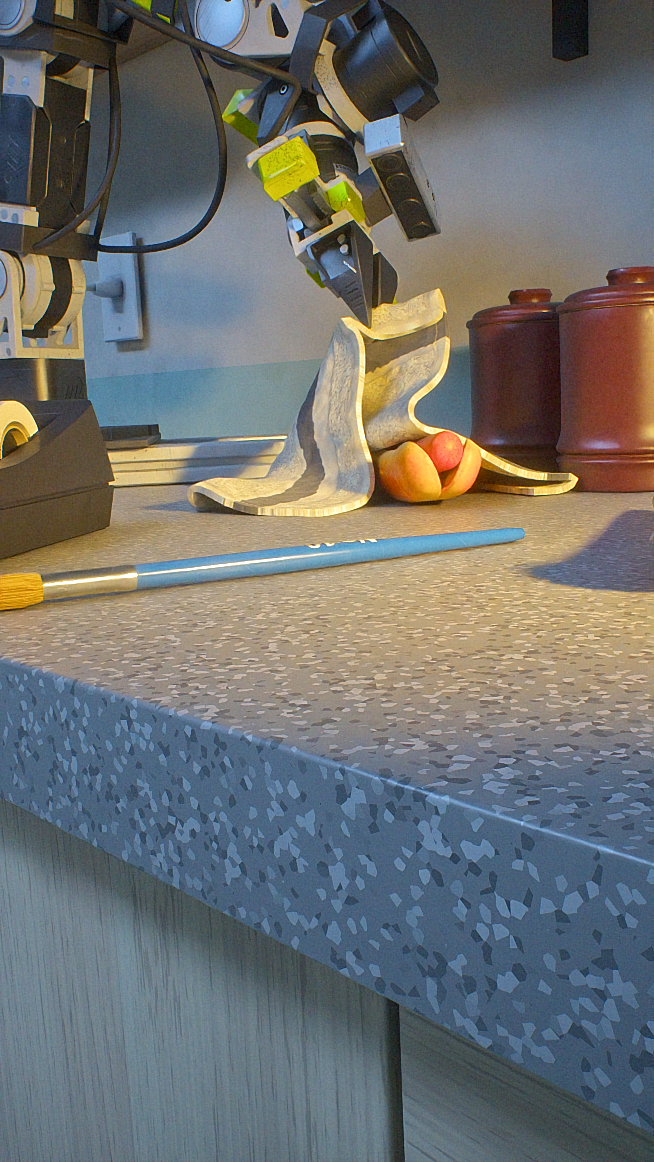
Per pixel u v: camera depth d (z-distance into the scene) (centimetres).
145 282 123.4
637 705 20.4
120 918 32.6
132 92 119.8
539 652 24.9
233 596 33.9
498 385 71.4
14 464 44.6
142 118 119.2
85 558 44.2
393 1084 24.7
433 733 19.3
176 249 118.2
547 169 82.6
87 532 52.1
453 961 16.6
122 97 121.4
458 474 55.9
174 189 116.9
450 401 93.1
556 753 18.0
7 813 37.5
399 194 67.6
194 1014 30.3
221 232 112.2
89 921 34.1
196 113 112.3
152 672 24.7
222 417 116.7
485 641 26.3
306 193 66.1
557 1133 20.9
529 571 36.1
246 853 20.3
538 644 25.7
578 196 81.0
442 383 93.4
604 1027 14.7
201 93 111.2
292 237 67.0
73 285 86.5
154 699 22.4
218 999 29.2
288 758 18.9
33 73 79.9
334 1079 25.9
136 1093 33.5
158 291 121.8
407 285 94.7
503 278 87.1
